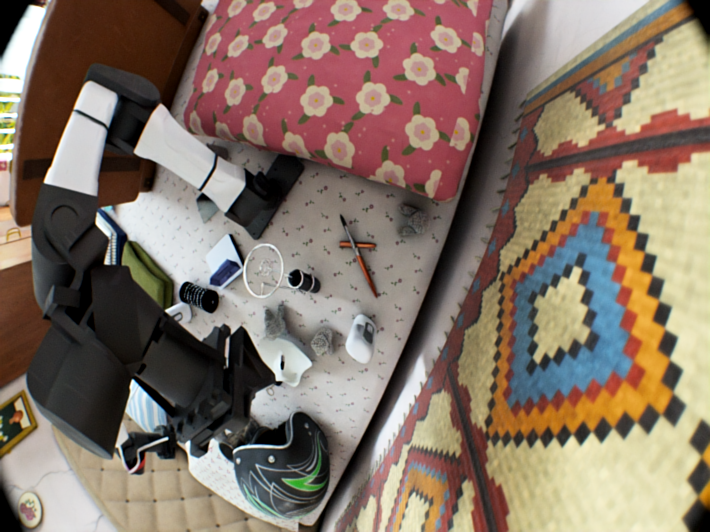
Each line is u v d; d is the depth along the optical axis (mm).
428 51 247
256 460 433
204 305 550
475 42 244
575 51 164
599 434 82
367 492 496
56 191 68
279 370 590
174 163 268
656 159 68
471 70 253
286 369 592
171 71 430
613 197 117
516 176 316
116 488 459
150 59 302
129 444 350
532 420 152
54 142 147
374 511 396
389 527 302
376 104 273
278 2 255
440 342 472
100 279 96
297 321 578
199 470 694
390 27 245
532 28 297
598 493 61
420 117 272
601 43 106
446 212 482
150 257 612
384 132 281
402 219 496
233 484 659
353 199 500
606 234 123
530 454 136
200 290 562
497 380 229
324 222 517
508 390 203
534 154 266
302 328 580
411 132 275
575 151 174
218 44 279
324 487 494
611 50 94
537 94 268
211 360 171
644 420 53
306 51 264
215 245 569
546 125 237
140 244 623
